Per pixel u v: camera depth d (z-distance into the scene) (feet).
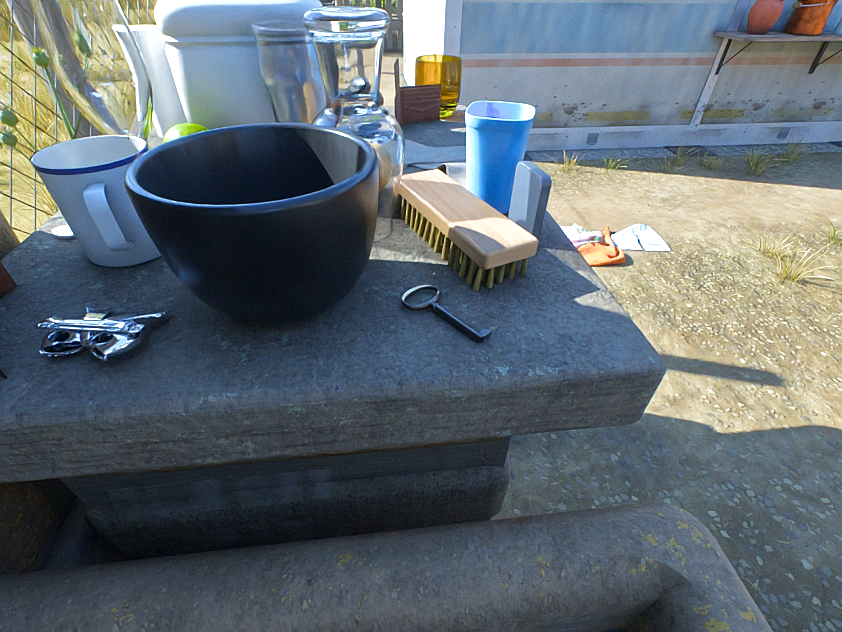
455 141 2.120
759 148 9.025
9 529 1.295
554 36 7.539
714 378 3.988
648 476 3.218
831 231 6.225
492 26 7.333
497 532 1.097
